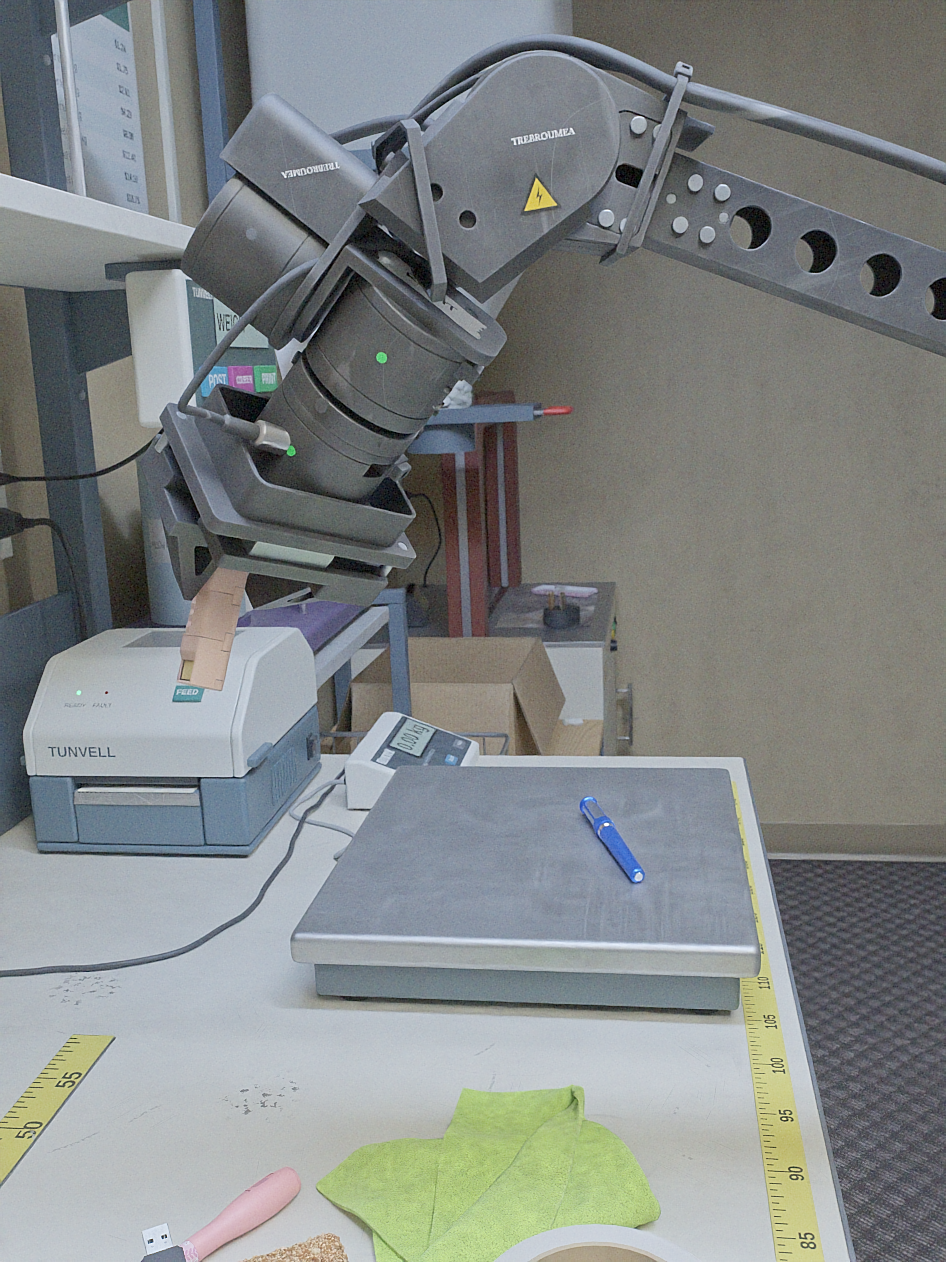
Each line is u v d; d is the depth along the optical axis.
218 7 1.820
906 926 2.870
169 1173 0.655
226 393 0.513
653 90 2.940
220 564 0.494
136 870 1.063
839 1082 2.269
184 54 1.830
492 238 0.443
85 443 1.276
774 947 0.877
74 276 1.066
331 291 0.467
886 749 3.193
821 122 0.439
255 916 0.963
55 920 0.970
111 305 1.238
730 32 2.889
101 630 1.309
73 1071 0.753
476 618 2.515
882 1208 1.931
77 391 1.260
